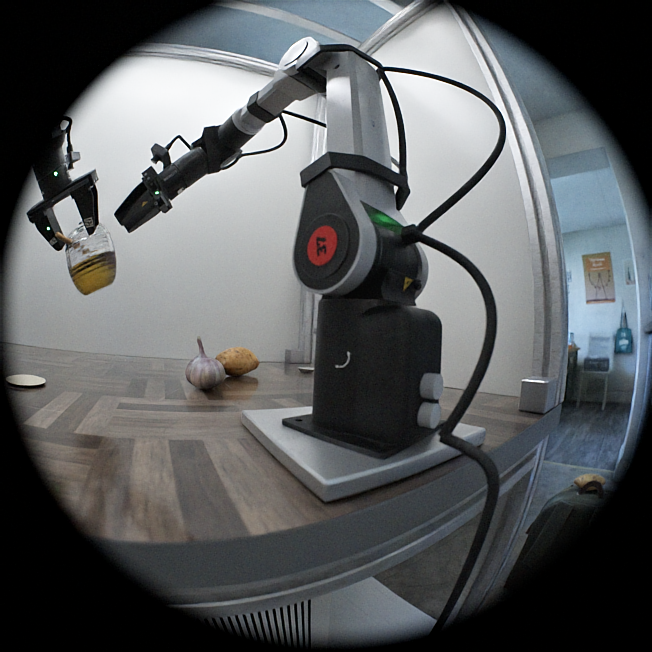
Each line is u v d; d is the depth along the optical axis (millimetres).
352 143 207
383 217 230
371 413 174
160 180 375
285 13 527
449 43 426
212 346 725
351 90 214
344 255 177
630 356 2327
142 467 125
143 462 131
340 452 160
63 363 354
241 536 88
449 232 479
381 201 216
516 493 276
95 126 512
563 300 292
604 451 1306
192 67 654
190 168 419
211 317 726
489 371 399
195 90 673
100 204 557
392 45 600
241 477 141
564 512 458
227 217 751
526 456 246
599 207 2281
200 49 623
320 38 1083
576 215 2682
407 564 775
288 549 97
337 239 182
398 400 165
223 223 745
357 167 197
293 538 98
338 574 122
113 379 328
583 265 3037
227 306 749
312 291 195
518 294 366
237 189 764
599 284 2818
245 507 110
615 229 2524
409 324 169
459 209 459
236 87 746
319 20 941
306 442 175
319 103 882
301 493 130
